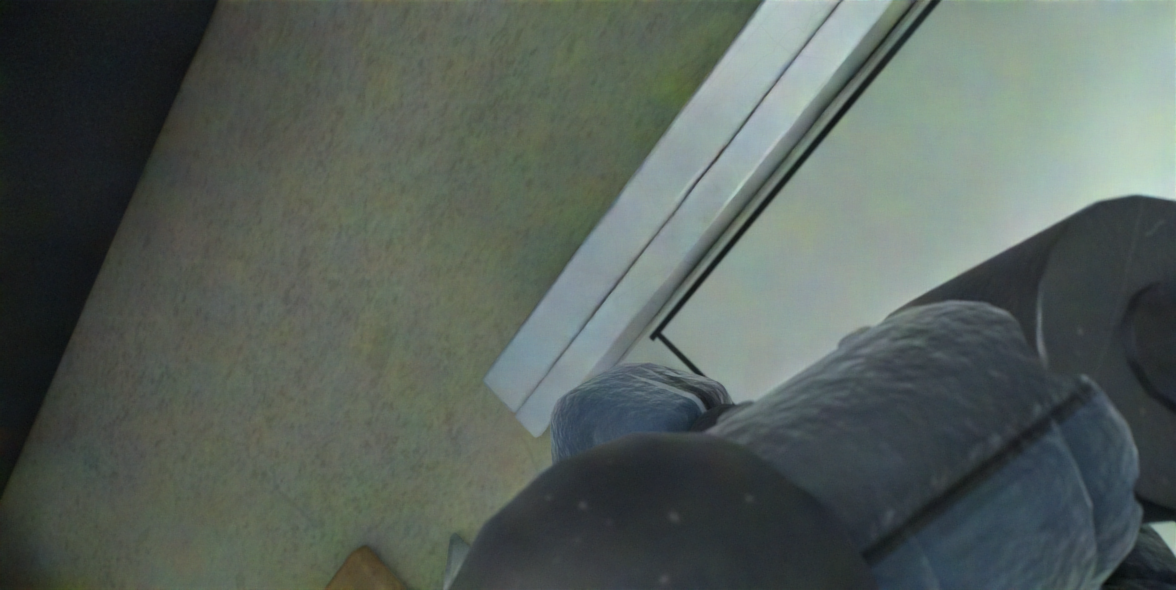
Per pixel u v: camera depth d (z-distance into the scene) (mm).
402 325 408
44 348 493
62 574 560
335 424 438
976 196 283
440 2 364
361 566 433
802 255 309
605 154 349
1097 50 261
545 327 278
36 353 491
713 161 246
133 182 451
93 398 510
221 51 417
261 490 470
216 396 468
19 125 379
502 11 354
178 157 442
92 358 503
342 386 431
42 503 553
